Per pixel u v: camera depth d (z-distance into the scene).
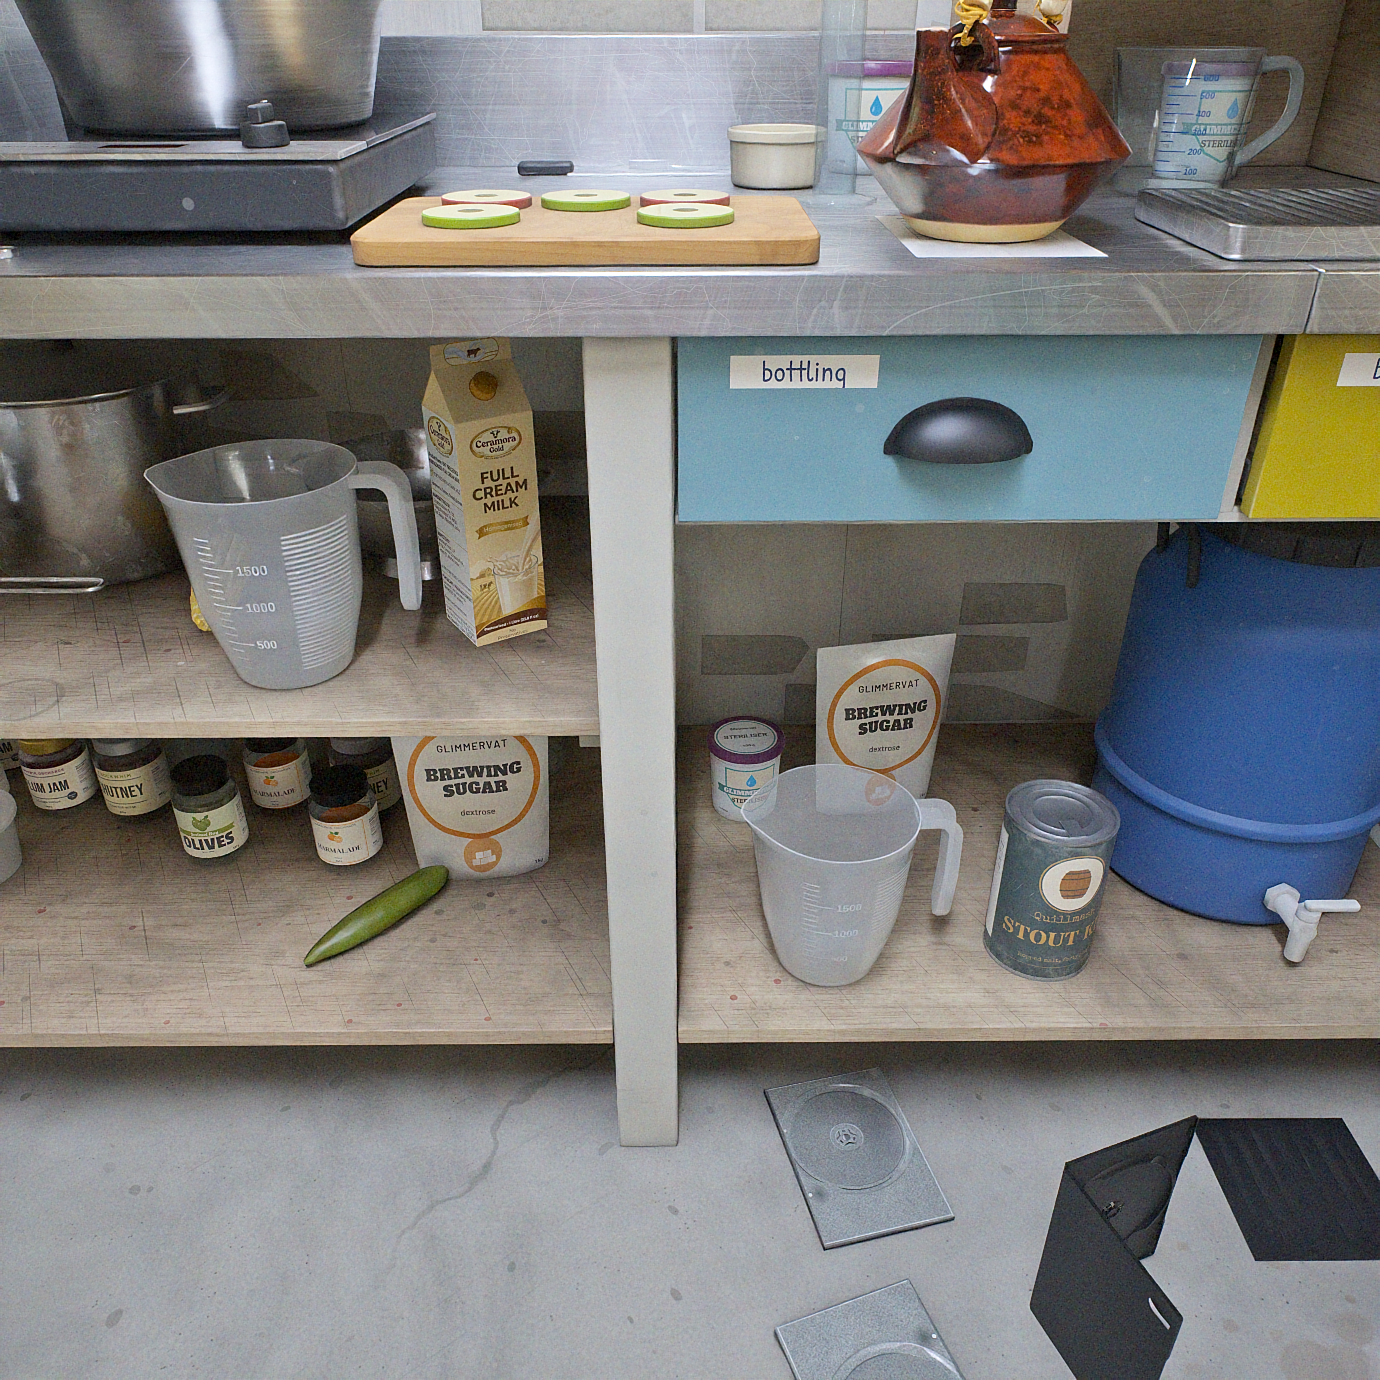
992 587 1.490
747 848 1.332
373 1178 1.152
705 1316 1.029
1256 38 1.140
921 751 1.359
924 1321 1.016
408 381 1.351
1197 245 0.784
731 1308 1.035
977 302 0.728
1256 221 0.755
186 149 0.780
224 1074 1.265
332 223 0.789
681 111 1.194
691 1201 1.129
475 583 1.031
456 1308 1.036
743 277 0.720
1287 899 1.160
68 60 0.838
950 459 0.783
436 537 1.126
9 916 1.235
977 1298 1.043
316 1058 1.284
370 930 1.185
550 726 0.958
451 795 1.225
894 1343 1.000
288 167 0.771
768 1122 1.209
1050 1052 1.289
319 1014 1.113
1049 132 0.733
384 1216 1.115
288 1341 1.010
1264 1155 1.170
